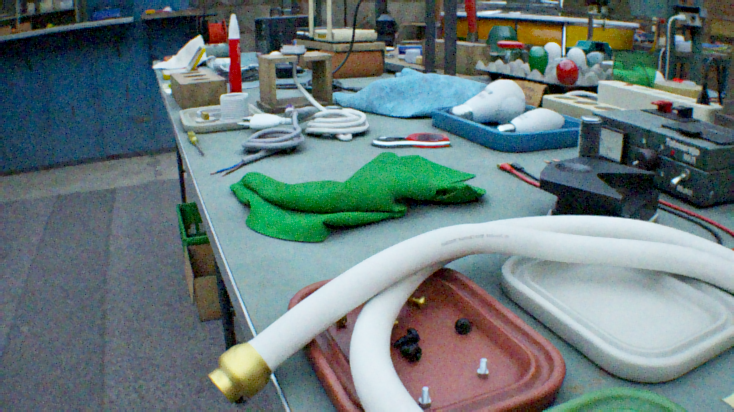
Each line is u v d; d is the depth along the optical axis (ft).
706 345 0.740
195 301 5.728
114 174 10.760
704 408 0.664
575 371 0.781
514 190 1.591
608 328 0.874
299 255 1.192
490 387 0.748
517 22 8.279
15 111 10.635
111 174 10.767
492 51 5.498
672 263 0.949
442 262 0.999
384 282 0.845
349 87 3.354
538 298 0.911
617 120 1.694
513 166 1.786
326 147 2.094
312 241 1.253
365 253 1.199
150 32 10.925
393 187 1.356
